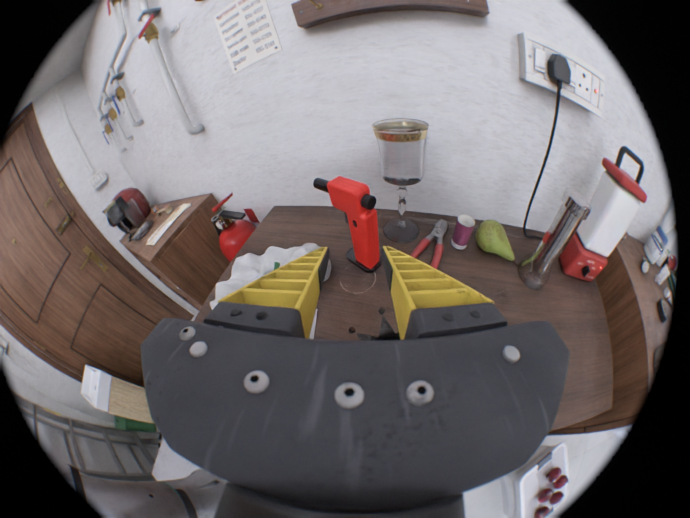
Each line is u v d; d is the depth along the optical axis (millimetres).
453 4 68
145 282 973
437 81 196
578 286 174
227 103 329
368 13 134
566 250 201
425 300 77
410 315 66
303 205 526
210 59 234
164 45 175
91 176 496
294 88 280
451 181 324
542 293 209
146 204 749
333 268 360
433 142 283
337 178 264
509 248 261
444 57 159
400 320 81
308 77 257
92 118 349
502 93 155
